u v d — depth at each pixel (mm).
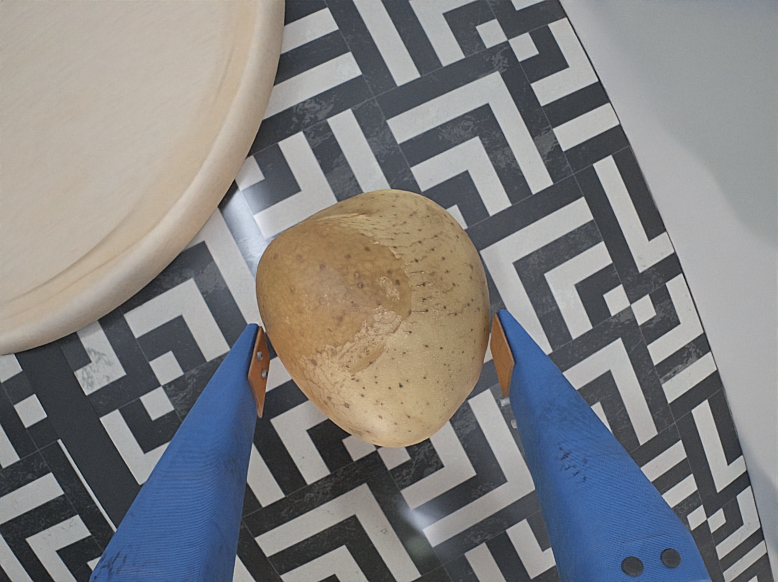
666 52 173
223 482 120
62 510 192
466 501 217
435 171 209
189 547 103
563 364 221
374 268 147
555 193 217
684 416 232
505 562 221
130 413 195
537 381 144
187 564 99
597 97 219
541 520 223
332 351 149
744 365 211
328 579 210
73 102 164
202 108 172
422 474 214
